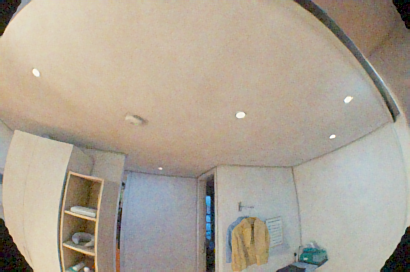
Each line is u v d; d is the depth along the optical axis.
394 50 0.133
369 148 1.080
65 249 0.598
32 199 0.603
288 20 0.351
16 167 0.614
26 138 0.776
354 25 0.169
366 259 0.562
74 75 0.516
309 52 0.444
